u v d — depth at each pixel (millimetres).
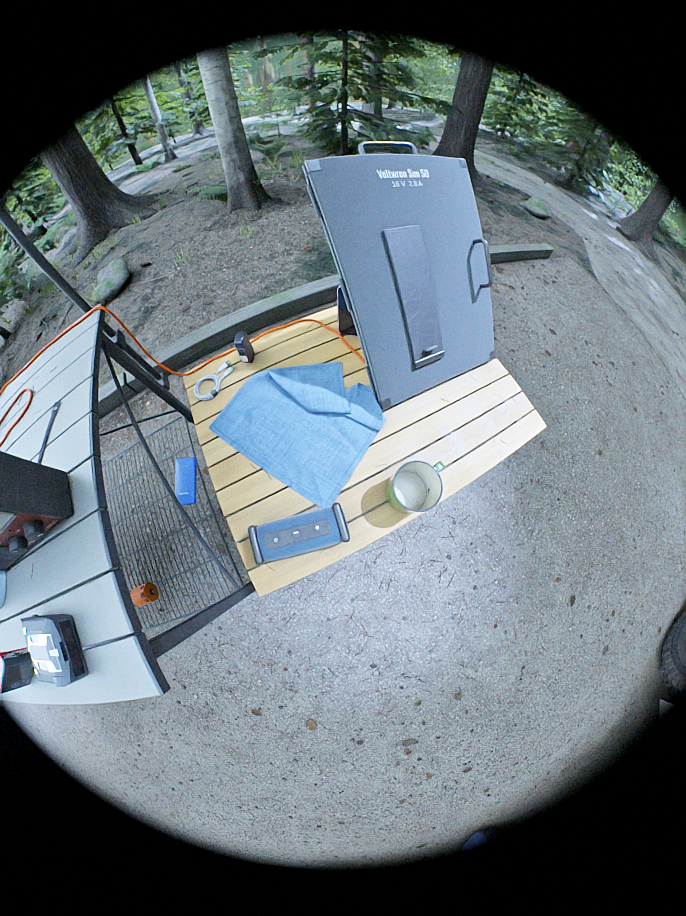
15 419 250
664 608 638
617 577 751
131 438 1010
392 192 300
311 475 480
